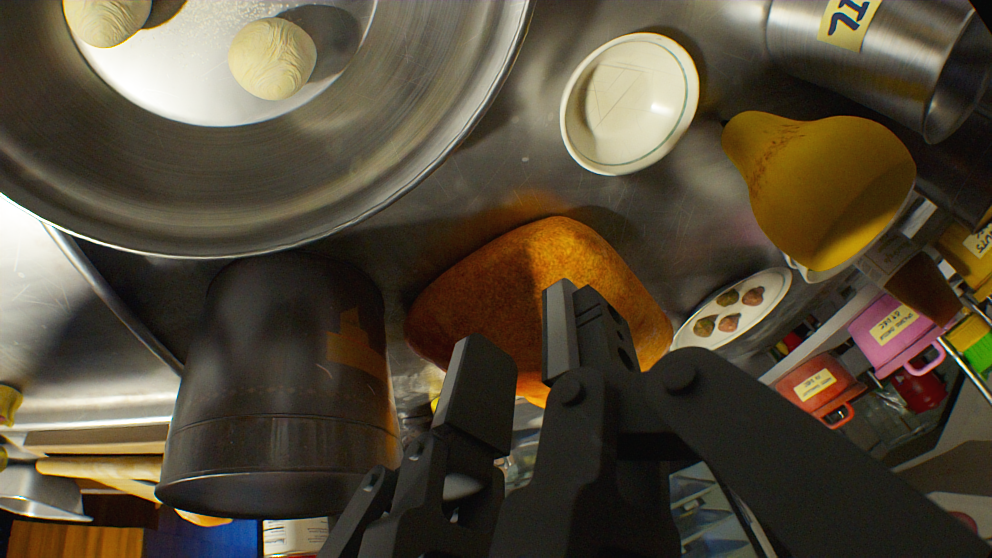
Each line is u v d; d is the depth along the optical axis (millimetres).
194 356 137
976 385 634
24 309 148
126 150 105
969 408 1307
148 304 181
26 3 53
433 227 198
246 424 111
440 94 114
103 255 147
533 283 199
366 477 85
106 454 269
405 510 61
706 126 184
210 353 133
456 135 115
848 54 104
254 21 89
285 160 130
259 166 129
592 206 215
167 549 754
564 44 135
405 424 384
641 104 162
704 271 309
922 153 152
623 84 152
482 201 193
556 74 146
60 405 220
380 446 137
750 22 135
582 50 139
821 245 120
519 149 173
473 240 213
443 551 59
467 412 89
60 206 89
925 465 1495
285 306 155
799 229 123
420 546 56
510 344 223
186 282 178
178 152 117
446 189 181
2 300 137
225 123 122
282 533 339
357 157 130
